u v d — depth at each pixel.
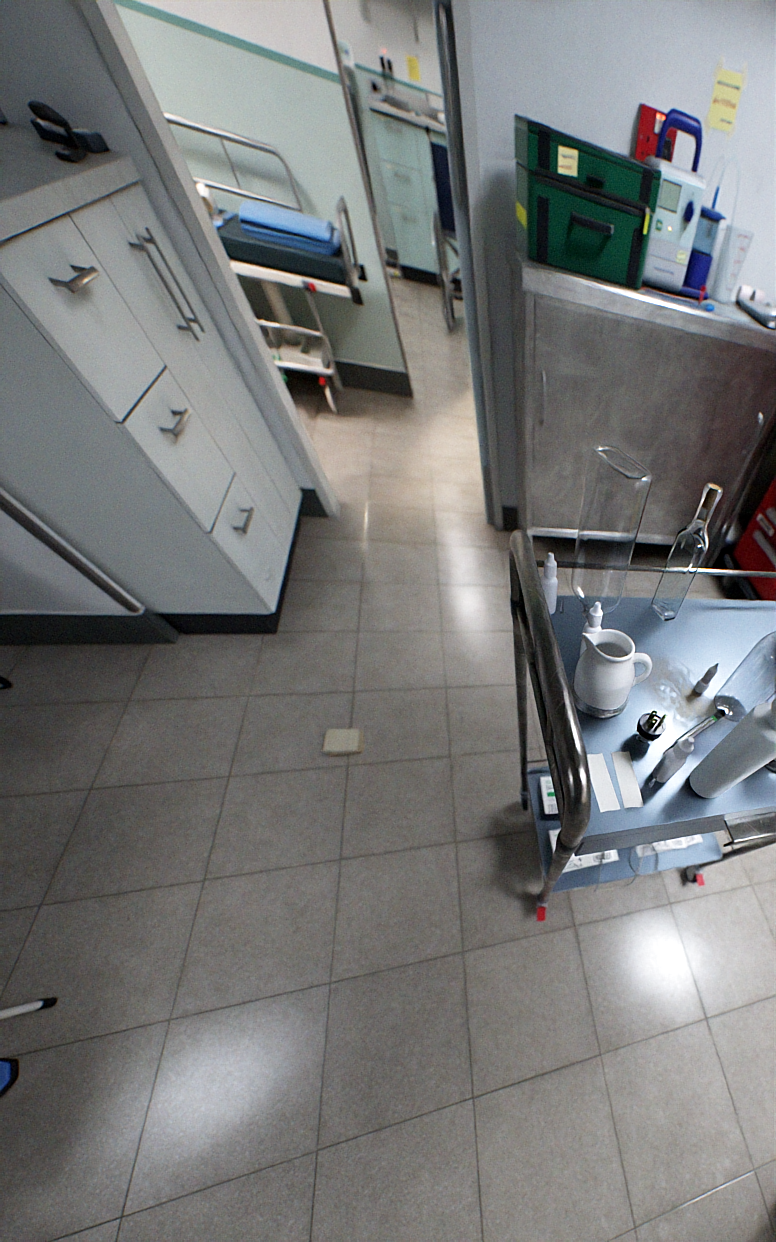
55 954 0.799
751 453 1.528
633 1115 0.852
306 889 0.950
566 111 0.957
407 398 2.457
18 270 0.621
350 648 1.354
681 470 1.543
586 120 0.973
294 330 1.796
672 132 0.999
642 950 1.033
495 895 1.030
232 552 1.065
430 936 0.951
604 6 0.855
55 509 0.877
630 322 1.107
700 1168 0.829
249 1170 0.703
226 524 1.057
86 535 0.935
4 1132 0.670
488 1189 0.751
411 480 1.980
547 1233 0.737
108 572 1.022
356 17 2.858
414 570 1.631
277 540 1.320
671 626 0.482
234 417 1.170
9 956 0.784
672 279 1.113
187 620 1.205
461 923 0.980
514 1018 0.900
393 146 3.138
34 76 0.802
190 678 1.175
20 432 0.755
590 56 0.901
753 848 0.810
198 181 1.659
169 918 0.867
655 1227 0.770
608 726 0.379
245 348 1.200
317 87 1.553
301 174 1.714
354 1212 0.702
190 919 0.874
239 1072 0.765
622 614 0.475
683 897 1.131
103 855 0.903
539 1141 0.800
